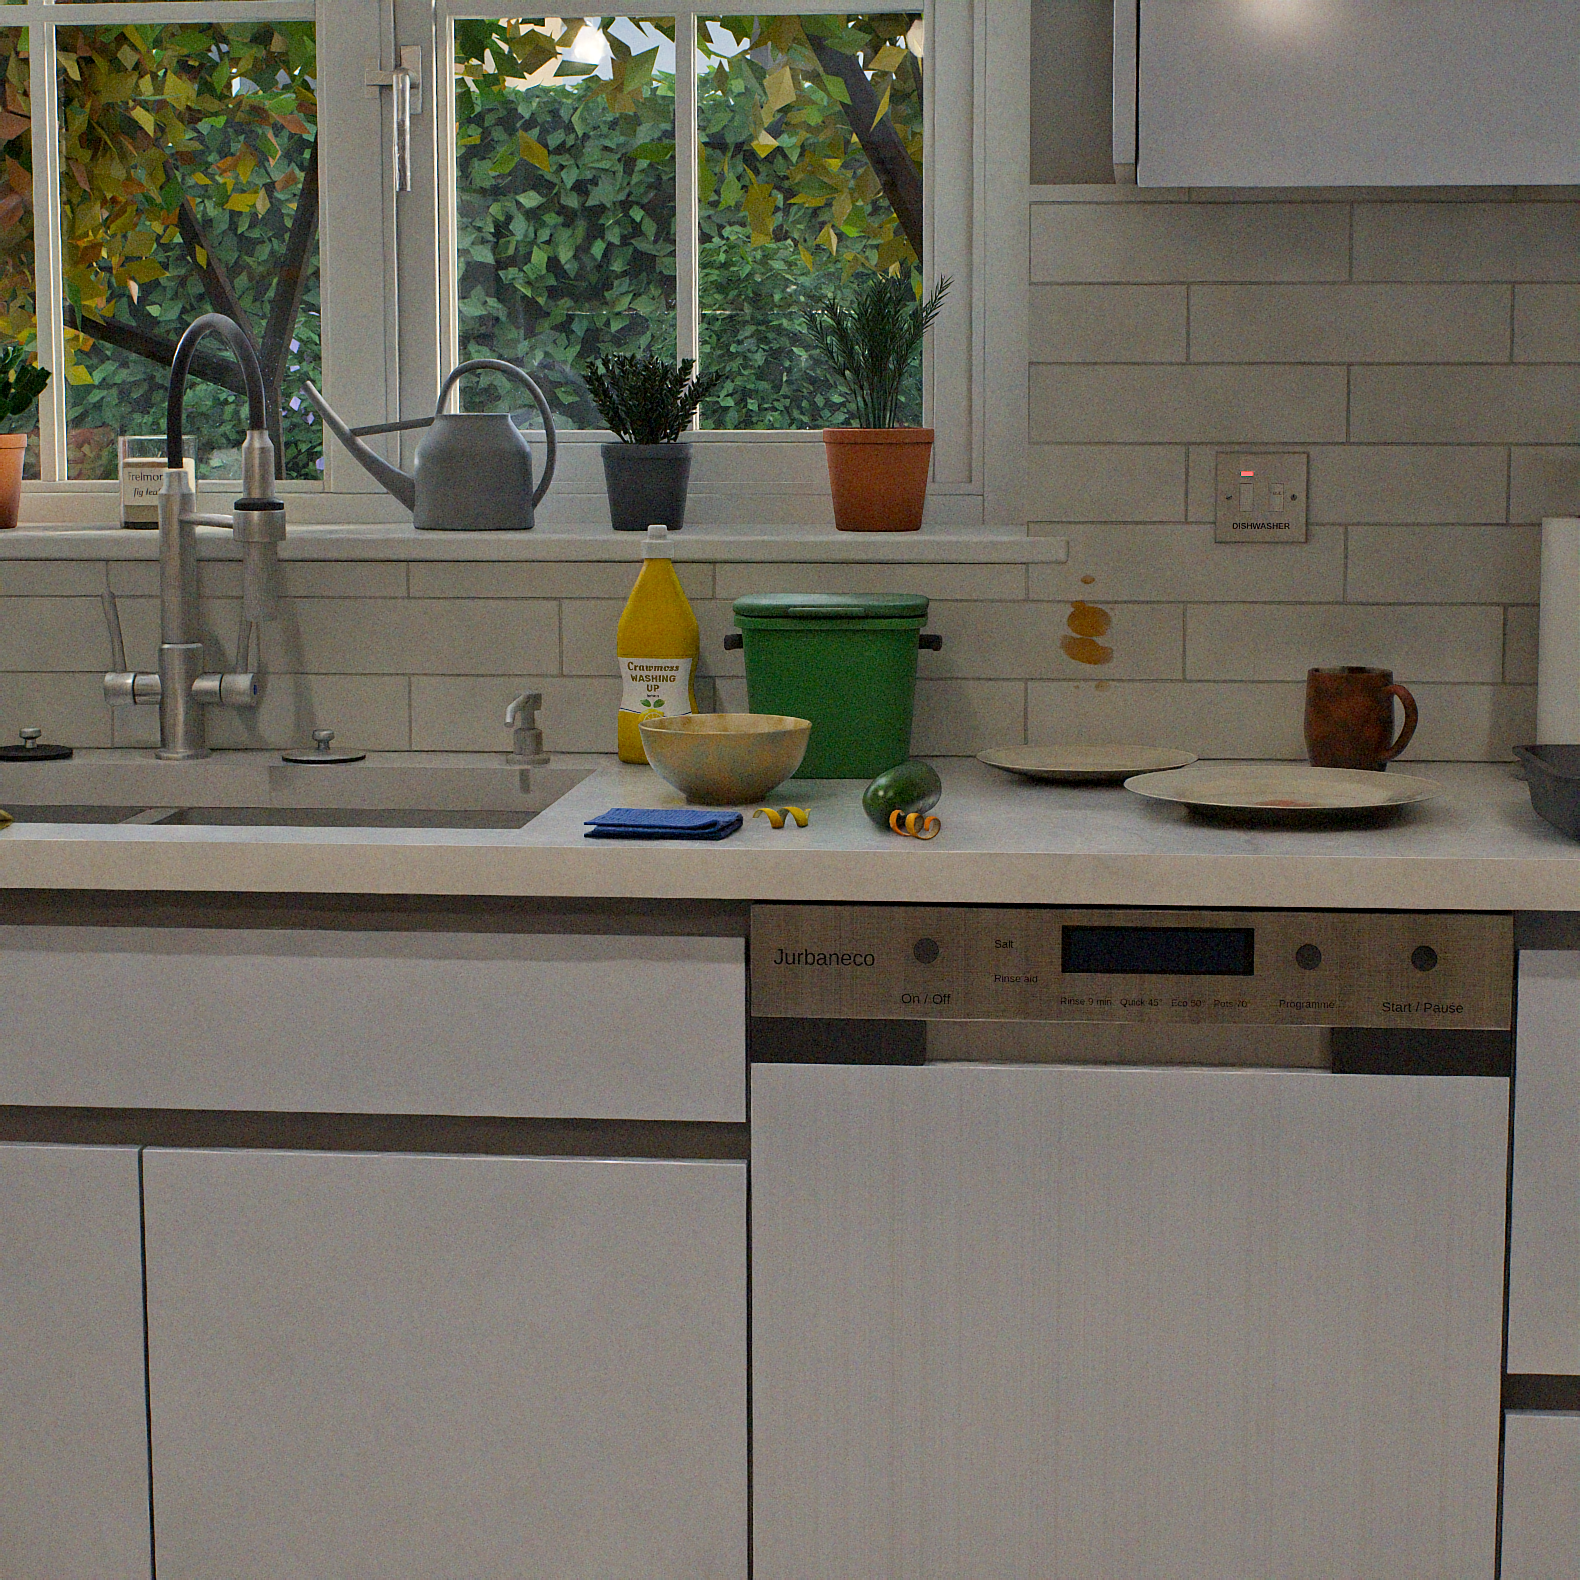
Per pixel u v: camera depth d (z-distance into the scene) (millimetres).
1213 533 3133
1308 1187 2604
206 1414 2726
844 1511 2678
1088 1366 2641
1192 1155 2610
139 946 2680
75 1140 2756
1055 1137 2620
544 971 2647
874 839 2645
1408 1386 2616
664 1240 2665
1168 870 2564
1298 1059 2623
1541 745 2800
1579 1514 2616
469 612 3218
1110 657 3159
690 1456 2687
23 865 2660
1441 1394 2614
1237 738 3156
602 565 3198
